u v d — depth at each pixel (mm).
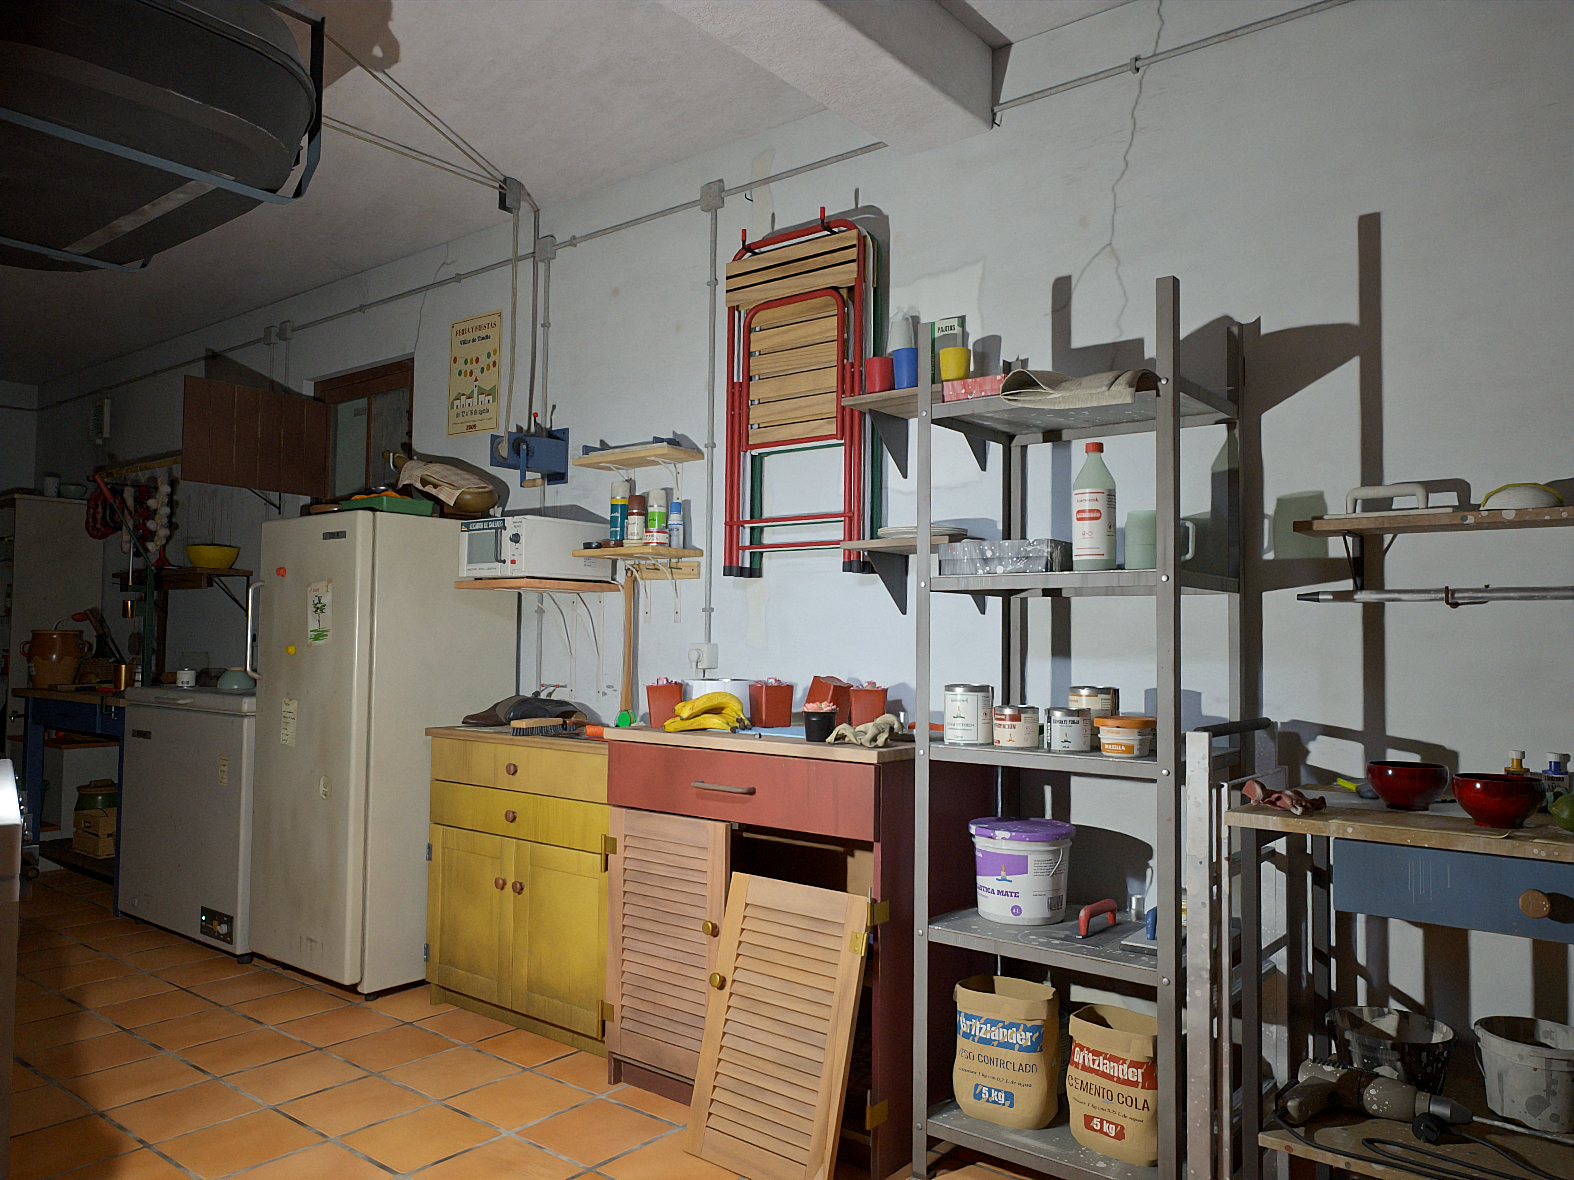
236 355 5108
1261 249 2338
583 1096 2659
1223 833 1916
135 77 1812
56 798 5165
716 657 3218
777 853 3030
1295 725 2260
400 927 3372
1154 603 2447
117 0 1771
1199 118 2429
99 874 5037
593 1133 2461
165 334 5479
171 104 1881
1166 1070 1973
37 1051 2907
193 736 3871
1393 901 1681
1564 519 1884
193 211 2343
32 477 6592
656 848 2634
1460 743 2082
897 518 2867
